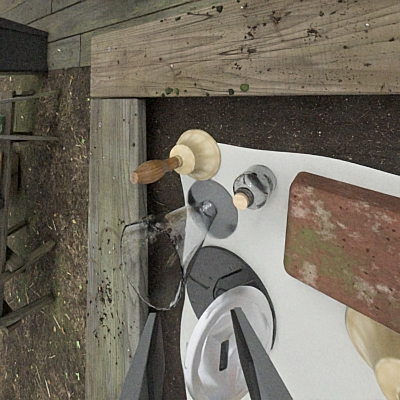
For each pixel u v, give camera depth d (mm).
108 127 442
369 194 245
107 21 1433
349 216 227
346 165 280
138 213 383
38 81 1904
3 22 1600
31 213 1780
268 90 277
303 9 263
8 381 1754
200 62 335
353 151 279
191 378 254
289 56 267
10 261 1377
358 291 218
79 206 1431
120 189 409
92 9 1540
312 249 242
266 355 78
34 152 1826
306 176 280
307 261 243
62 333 1421
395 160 257
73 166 1503
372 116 271
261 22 289
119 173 414
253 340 85
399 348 216
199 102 408
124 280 385
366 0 231
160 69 378
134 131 401
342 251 227
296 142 315
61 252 1504
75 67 1607
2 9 2537
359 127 278
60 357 1412
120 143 419
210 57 327
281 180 319
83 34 1578
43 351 1524
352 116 282
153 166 291
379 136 267
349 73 234
